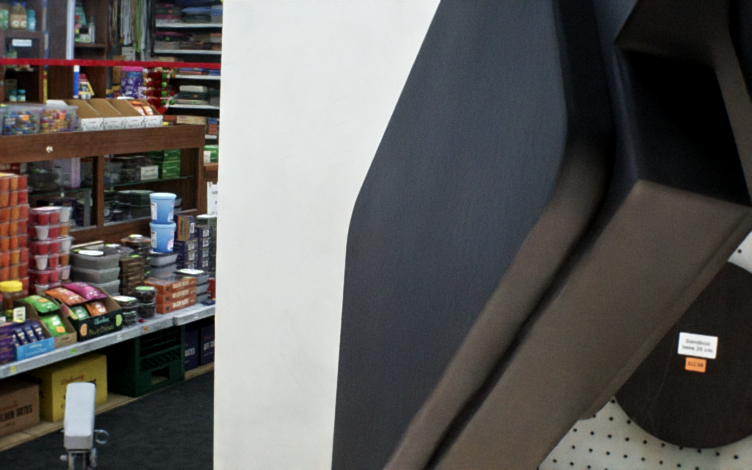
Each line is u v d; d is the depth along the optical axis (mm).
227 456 1552
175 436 3853
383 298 69
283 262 1470
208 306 4570
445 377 52
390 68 1365
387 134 79
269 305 1488
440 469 56
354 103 1394
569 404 51
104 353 4337
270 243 1476
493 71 55
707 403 1403
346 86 1396
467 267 52
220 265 1518
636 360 62
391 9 1355
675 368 1420
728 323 1384
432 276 58
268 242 1477
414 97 73
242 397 1527
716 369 1395
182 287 4490
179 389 4420
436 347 54
